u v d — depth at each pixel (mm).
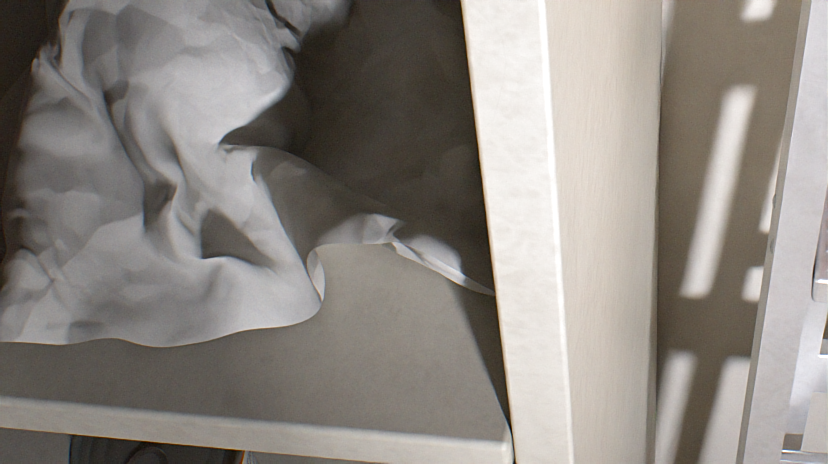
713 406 1343
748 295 1218
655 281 1172
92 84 637
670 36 1013
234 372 620
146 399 612
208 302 631
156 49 626
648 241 1036
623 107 736
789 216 820
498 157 480
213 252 631
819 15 743
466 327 635
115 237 642
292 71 672
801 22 805
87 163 646
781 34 1004
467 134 679
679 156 1101
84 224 638
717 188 1124
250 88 651
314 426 608
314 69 700
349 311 638
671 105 1062
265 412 610
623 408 903
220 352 625
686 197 1134
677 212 1148
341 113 696
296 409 611
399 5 732
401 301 642
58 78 650
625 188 789
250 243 647
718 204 1137
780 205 825
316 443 613
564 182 511
